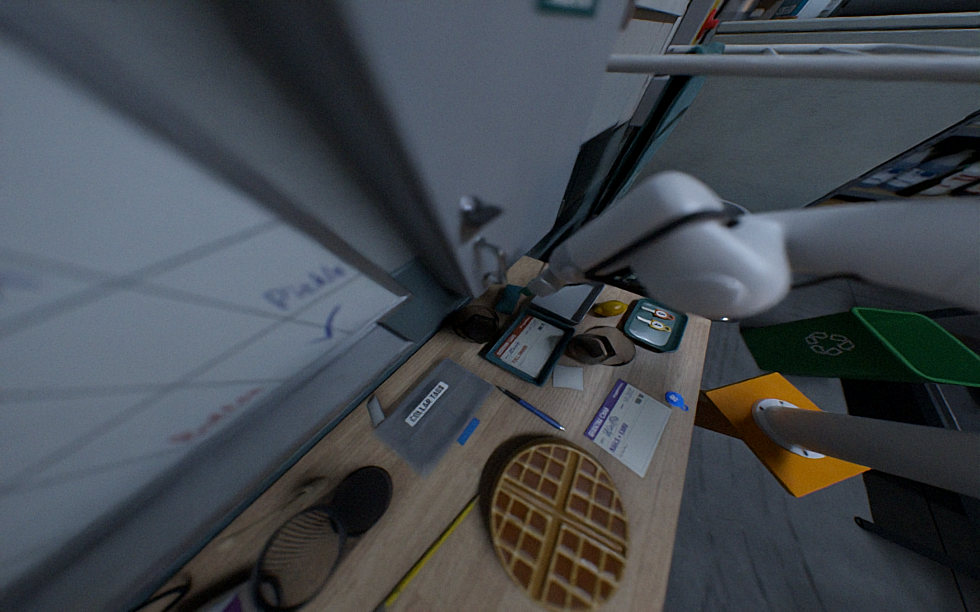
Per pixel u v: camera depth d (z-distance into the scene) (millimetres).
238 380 146
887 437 271
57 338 80
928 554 632
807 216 146
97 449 108
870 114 499
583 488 245
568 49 130
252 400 164
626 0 147
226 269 106
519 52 103
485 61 92
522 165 171
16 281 67
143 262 85
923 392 821
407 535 245
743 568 701
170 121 69
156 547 130
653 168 810
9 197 60
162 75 72
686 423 312
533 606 213
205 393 134
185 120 71
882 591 669
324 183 126
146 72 69
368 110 81
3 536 100
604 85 347
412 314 304
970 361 713
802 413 358
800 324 988
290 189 116
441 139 99
